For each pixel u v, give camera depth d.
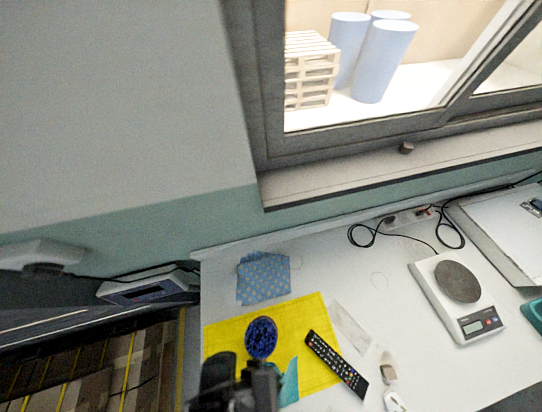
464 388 0.459
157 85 0.170
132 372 0.830
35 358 1.060
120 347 0.881
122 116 0.185
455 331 0.500
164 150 0.233
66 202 0.266
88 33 0.132
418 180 0.561
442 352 0.500
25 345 1.001
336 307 0.562
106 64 0.148
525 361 0.488
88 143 0.200
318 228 0.663
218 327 0.532
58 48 0.134
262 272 0.605
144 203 0.314
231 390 0.286
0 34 0.122
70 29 0.128
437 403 0.444
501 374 0.474
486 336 0.520
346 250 0.665
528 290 0.588
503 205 0.692
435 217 0.744
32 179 0.220
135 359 0.855
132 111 0.184
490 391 0.456
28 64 0.137
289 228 0.621
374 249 0.667
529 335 0.521
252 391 0.325
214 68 0.170
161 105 0.186
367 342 0.512
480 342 0.512
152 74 0.162
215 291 0.588
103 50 0.141
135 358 0.857
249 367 0.373
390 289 0.590
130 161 0.234
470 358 0.492
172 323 1.137
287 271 0.611
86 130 0.188
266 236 0.604
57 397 0.679
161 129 0.208
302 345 0.507
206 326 0.534
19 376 0.823
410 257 0.650
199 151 0.249
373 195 0.572
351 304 0.566
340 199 0.530
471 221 0.663
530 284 0.545
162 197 0.313
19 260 0.311
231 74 0.178
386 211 0.705
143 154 0.230
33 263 0.328
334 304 0.566
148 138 0.213
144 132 0.206
